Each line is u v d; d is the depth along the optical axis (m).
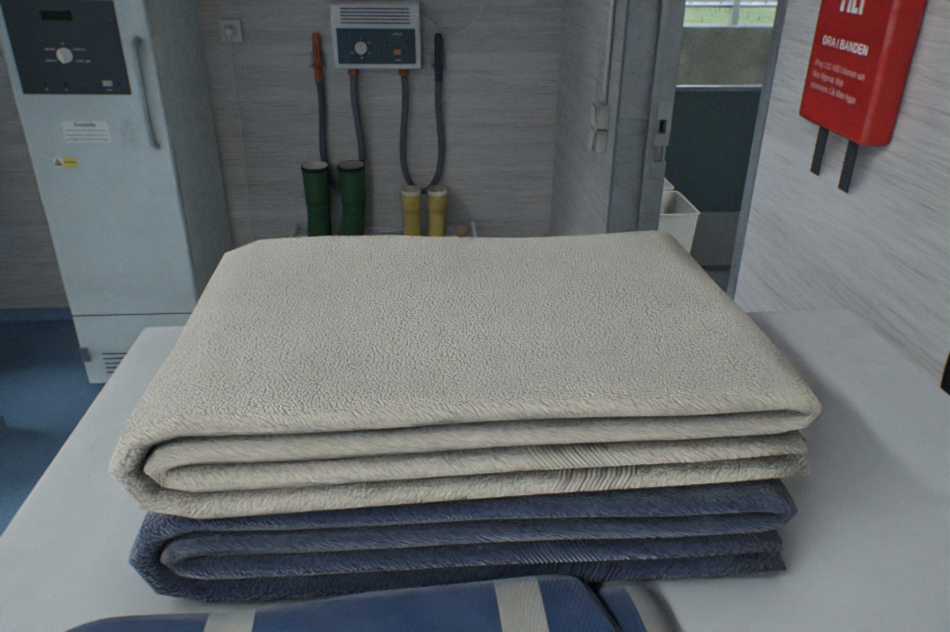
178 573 0.430
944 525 0.517
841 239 1.071
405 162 3.225
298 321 0.500
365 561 0.440
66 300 3.457
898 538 0.506
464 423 0.413
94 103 2.480
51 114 2.484
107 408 0.630
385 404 0.399
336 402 0.402
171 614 0.410
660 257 0.590
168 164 2.585
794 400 0.415
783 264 1.244
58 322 3.473
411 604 0.419
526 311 0.512
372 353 0.466
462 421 0.402
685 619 0.443
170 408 0.397
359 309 0.519
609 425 0.412
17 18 2.351
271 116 3.167
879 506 0.534
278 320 0.499
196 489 0.400
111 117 2.503
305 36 3.040
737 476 0.437
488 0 3.035
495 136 3.279
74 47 2.399
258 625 0.402
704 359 0.456
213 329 0.487
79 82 2.446
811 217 1.151
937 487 0.553
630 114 2.224
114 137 2.532
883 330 0.979
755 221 1.343
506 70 3.160
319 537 0.432
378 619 0.410
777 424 0.422
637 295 0.533
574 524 0.439
